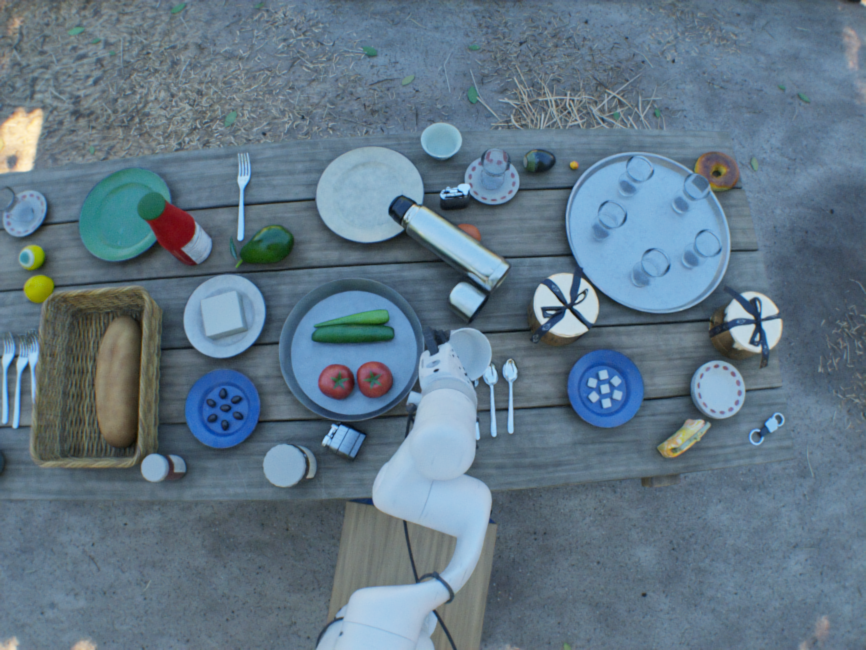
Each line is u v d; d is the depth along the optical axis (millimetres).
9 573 1650
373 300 1111
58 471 1028
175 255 1071
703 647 1629
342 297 1112
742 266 1142
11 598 1632
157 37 2141
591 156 1196
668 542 1709
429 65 2104
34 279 1086
